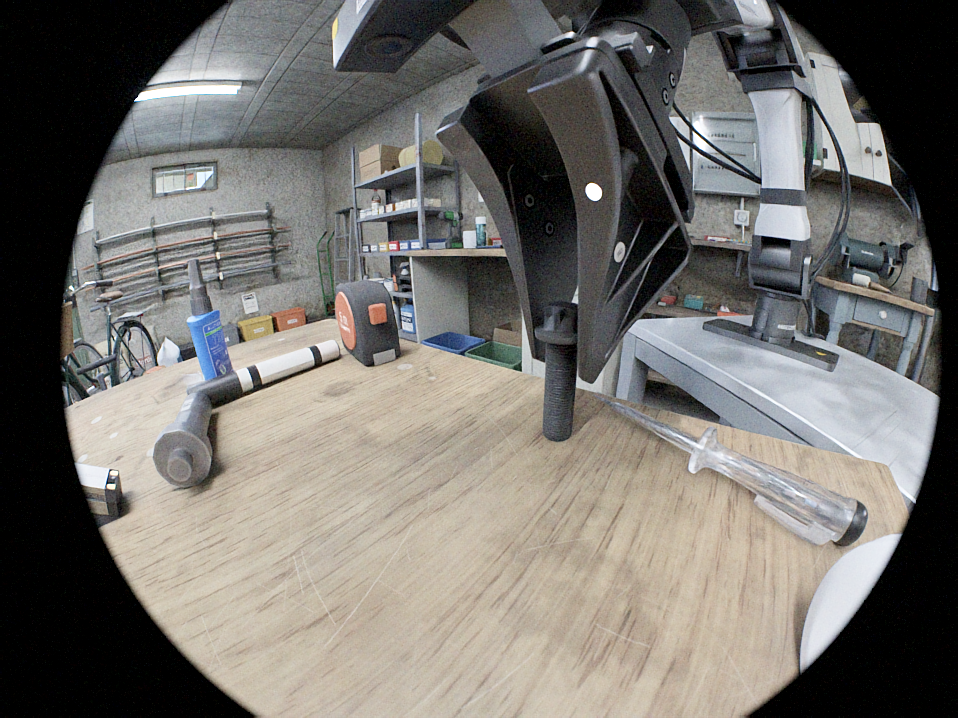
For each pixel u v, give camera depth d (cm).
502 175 11.7
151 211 192.1
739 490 11.1
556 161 11.8
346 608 7.2
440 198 243.8
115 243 165.3
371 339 24.8
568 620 7.2
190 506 9.5
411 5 6.1
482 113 10.4
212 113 159.3
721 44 21.7
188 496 10.0
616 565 8.8
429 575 8.7
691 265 152.1
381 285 26.1
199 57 86.2
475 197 223.5
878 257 75.4
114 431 12.8
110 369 97.3
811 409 19.5
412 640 6.5
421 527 10.6
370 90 206.0
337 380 22.8
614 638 6.4
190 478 10.5
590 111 6.8
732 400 26.7
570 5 9.3
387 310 25.6
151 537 7.1
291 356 23.2
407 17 6.7
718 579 7.5
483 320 254.0
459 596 8.0
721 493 11.1
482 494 12.3
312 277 374.9
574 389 14.9
